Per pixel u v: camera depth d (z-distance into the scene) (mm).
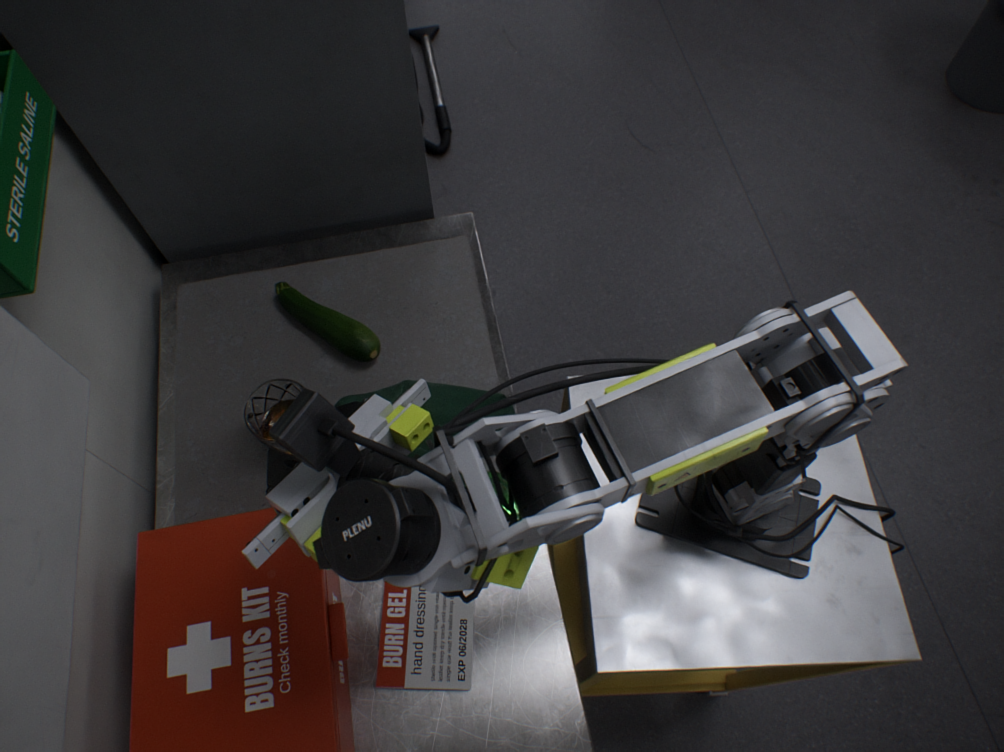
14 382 500
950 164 2290
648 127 2411
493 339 1037
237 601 787
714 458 466
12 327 509
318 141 1011
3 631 443
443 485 455
